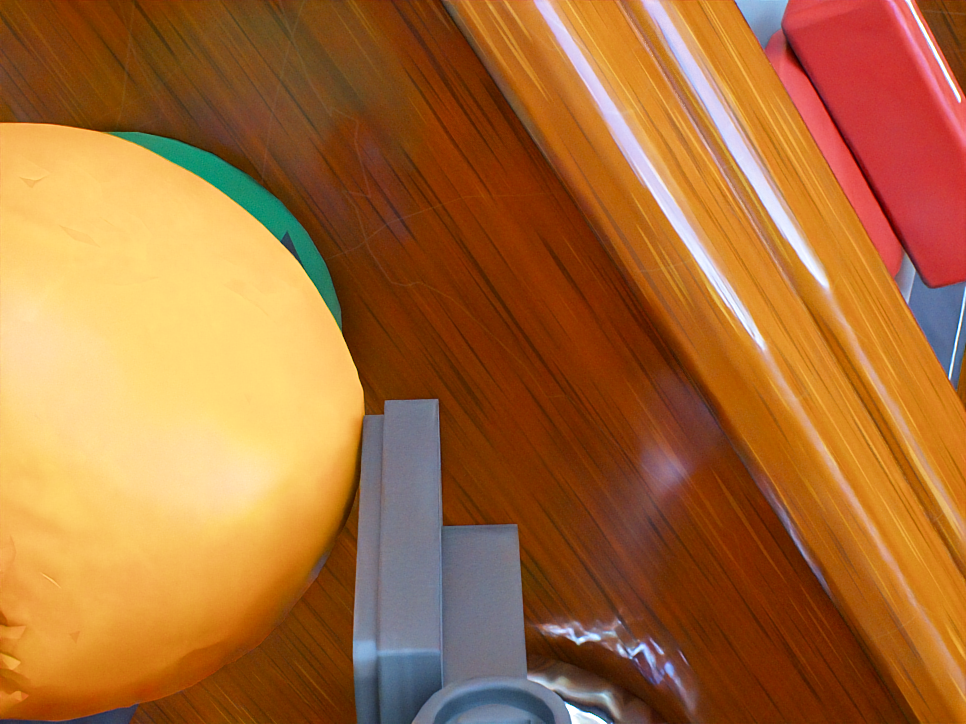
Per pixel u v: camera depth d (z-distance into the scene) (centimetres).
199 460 16.9
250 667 37.5
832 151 42.1
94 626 16.9
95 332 16.6
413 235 29.0
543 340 29.7
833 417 27.2
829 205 28.2
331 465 18.1
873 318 28.6
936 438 29.6
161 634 17.3
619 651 34.0
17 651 16.9
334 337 18.8
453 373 30.7
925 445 29.3
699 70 26.0
